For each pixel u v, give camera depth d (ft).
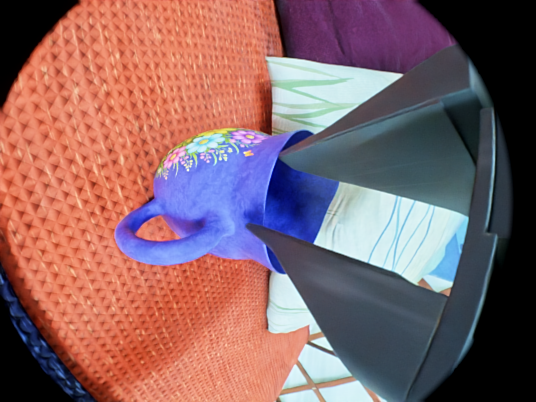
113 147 0.526
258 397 1.497
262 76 0.980
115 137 0.526
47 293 0.440
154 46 0.562
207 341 0.961
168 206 0.502
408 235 1.036
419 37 0.825
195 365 0.925
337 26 0.855
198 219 0.450
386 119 0.200
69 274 0.477
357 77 0.698
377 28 0.820
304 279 0.191
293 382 4.893
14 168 0.368
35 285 0.418
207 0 0.669
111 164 0.529
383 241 1.008
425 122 0.181
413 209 0.941
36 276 0.420
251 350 1.348
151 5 0.527
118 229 0.408
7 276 0.369
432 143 0.198
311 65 0.666
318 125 0.669
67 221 0.464
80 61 0.430
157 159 0.630
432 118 0.174
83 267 0.503
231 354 1.167
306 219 0.623
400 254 1.102
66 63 0.408
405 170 0.253
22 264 0.395
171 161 0.510
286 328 1.345
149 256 0.339
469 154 0.186
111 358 0.583
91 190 0.499
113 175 0.537
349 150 0.266
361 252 0.989
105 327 0.560
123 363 0.619
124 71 0.513
